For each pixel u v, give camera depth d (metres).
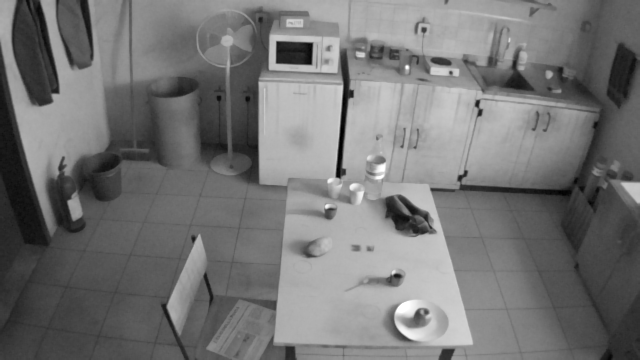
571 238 3.307
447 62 3.384
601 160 3.033
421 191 2.415
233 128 4.072
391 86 3.209
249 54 3.361
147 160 3.840
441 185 3.662
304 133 3.375
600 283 2.703
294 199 2.303
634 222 2.394
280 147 3.439
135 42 3.618
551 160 3.554
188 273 1.885
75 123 3.346
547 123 3.366
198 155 3.889
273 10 3.500
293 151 3.457
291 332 1.673
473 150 3.508
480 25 3.531
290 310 1.756
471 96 3.246
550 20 3.481
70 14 2.898
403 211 2.194
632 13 2.940
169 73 3.779
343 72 3.788
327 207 2.207
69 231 3.099
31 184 2.718
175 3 3.449
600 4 3.366
